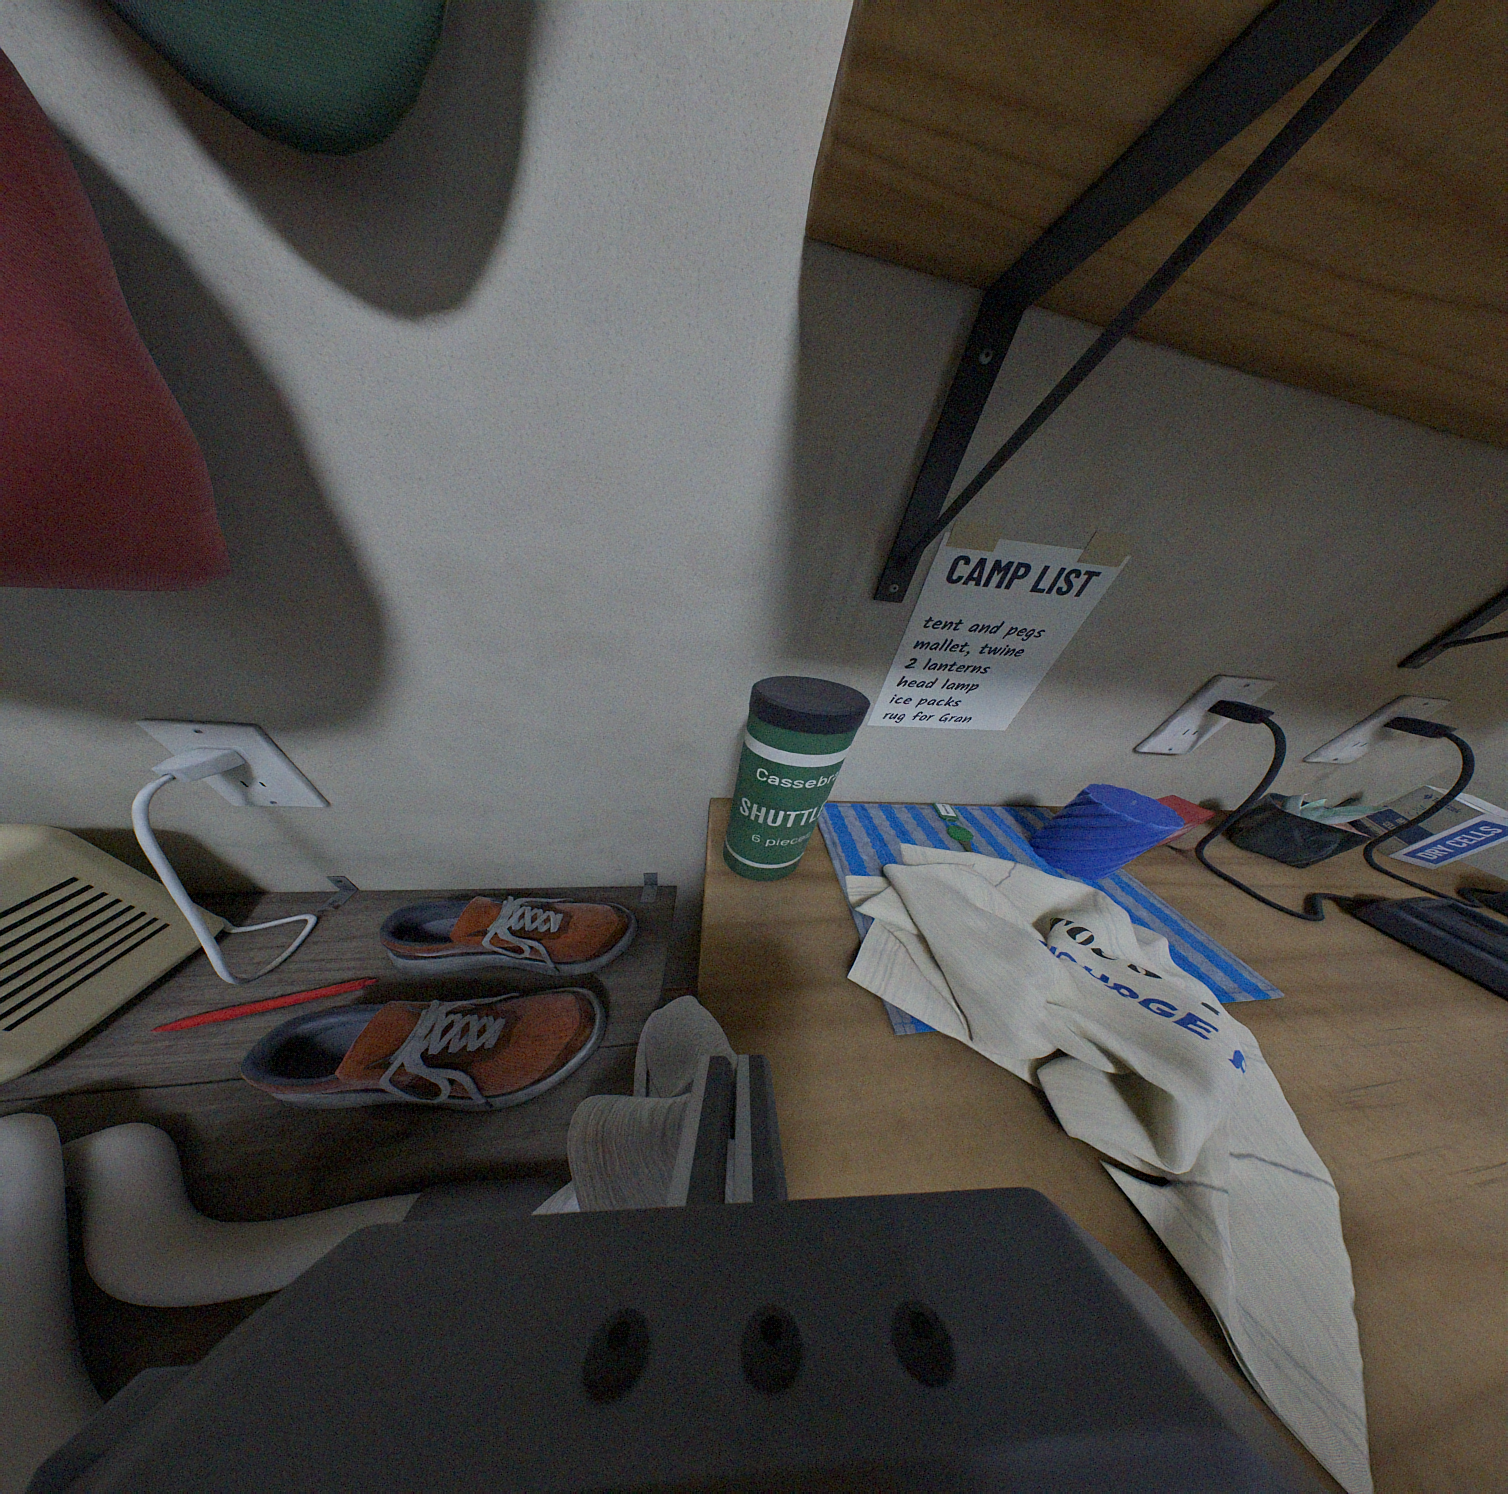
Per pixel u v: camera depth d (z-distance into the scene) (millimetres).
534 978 381
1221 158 112
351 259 152
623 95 135
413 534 217
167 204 140
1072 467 227
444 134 137
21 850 256
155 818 341
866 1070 192
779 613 270
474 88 132
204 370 168
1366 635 339
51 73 123
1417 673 379
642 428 196
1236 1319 131
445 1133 277
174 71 125
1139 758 428
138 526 136
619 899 478
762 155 146
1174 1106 162
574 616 257
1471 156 104
